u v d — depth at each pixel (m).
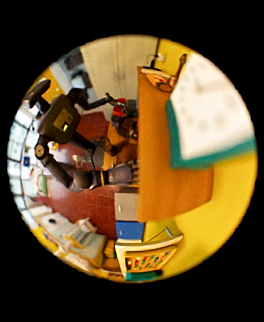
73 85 1.293
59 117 0.224
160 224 0.333
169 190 0.097
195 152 0.051
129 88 0.664
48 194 0.360
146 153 0.106
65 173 0.316
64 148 1.344
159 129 0.115
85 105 0.456
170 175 0.101
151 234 0.414
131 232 0.593
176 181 0.100
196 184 0.099
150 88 0.144
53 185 1.141
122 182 0.240
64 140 0.334
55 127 0.229
